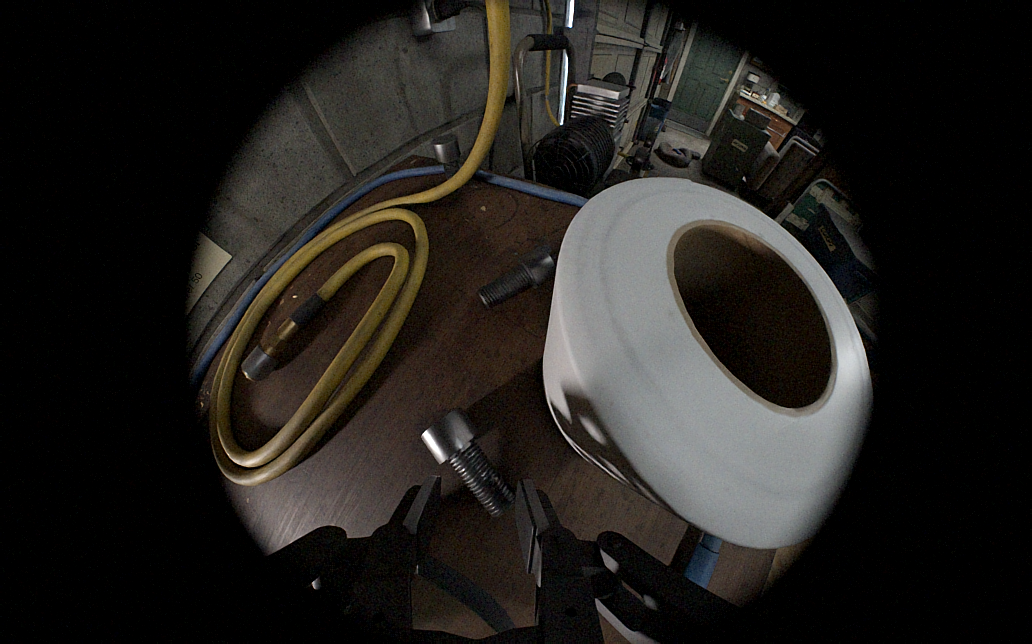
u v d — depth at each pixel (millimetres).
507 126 499
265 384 141
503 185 251
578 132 339
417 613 83
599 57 628
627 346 50
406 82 242
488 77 361
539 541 62
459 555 103
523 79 286
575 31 395
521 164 659
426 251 193
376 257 197
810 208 756
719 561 95
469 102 362
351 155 243
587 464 128
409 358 157
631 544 55
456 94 327
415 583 92
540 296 182
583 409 54
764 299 83
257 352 128
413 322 170
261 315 167
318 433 120
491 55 92
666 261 63
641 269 61
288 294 184
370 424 135
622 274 60
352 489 115
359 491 115
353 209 245
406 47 203
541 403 145
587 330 53
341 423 133
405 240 213
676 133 2711
